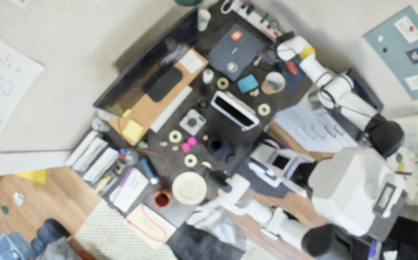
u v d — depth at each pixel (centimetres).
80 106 82.2
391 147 53.7
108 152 97.5
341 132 116.5
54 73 55.3
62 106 70.5
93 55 66.8
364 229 52.1
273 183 151.6
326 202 57.7
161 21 88.2
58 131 78.6
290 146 189.1
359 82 111.3
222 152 103.1
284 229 72.8
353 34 96.7
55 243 132.1
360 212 52.4
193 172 107.8
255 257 180.6
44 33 41.4
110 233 170.9
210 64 109.8
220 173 81.1
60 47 50.3
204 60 102.5
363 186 53.1
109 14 58.1
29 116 56.1
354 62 112.9
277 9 124.4
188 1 71.0
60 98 66.3
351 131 113.0
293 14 118.4
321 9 99.4
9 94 42.2
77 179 171.7
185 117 105.9
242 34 112.3
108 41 68.3
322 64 138.3
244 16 114.1
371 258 139.4
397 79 93.9
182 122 105.6
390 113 118.7
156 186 105.9
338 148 133.3
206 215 131.3
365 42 94.3
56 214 167.2
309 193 74.2
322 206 59.9
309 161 96.6
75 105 78.2
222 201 71.4
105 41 66.9
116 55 79.5
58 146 86.0
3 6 24.2
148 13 75.4
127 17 66.9
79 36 54.1
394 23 69.3
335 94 71.6
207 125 109.8
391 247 123.5
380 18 74.8
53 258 121.3
